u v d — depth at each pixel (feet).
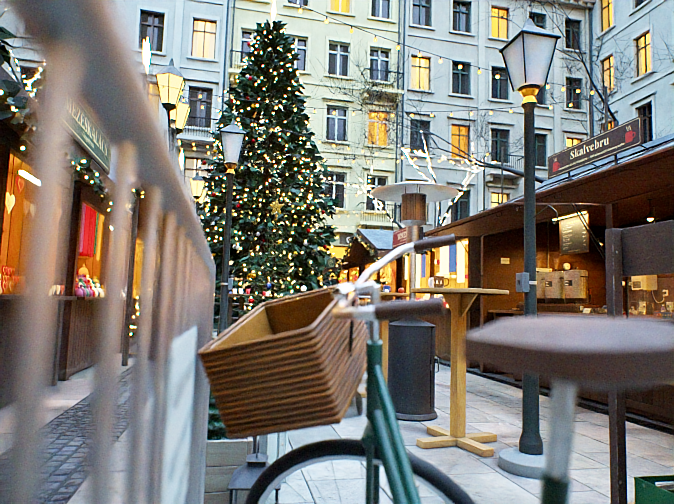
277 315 4.427
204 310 4.333
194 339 3.000
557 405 1.698
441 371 24.624
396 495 3.323
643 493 6.304
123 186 0.957
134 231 23.633
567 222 19.630
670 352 1.228
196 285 3.207
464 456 10.685
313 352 3.189
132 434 1.278
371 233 42.250
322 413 3.250
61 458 9.739
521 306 22.173
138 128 0.923
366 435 3.664
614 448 6.582
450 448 11.259
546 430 13.210
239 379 3.362
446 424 13.531
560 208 17.305
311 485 8.703
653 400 14.950
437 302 2.485
